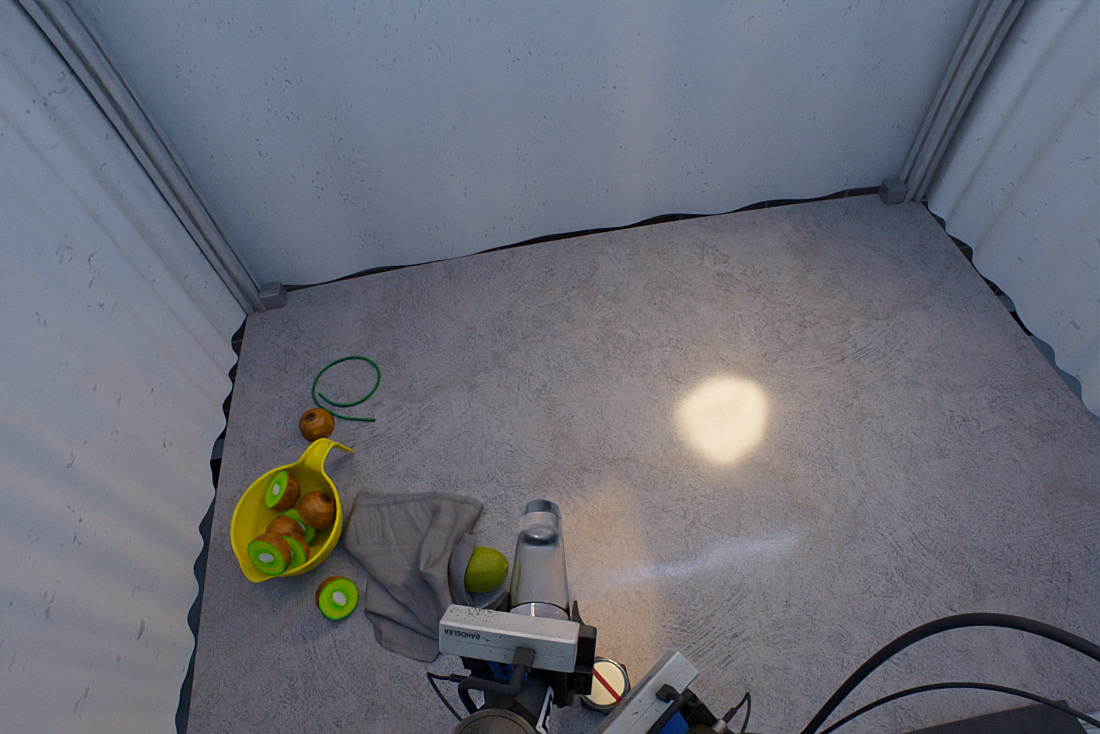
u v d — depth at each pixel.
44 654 0.520
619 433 0.861
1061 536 0.697
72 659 0.549
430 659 0.700
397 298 1.062
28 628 0.507
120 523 0.669
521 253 1.095
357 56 0.767
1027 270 0.878
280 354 1.017
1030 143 0.826
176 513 0.788
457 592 0.720
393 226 1.028
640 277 1.031
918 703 0.613
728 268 1.023
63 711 0.529
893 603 0.679
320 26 0.723
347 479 0.862
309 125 0.851
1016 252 0.886
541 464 0.846
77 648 0.556
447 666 0.698
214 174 0.891
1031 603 0.657
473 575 0.705
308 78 0.786
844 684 0.333
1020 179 0.856
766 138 0.991
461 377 0.947
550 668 0.363
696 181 1.047
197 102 0.780
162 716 0.661
